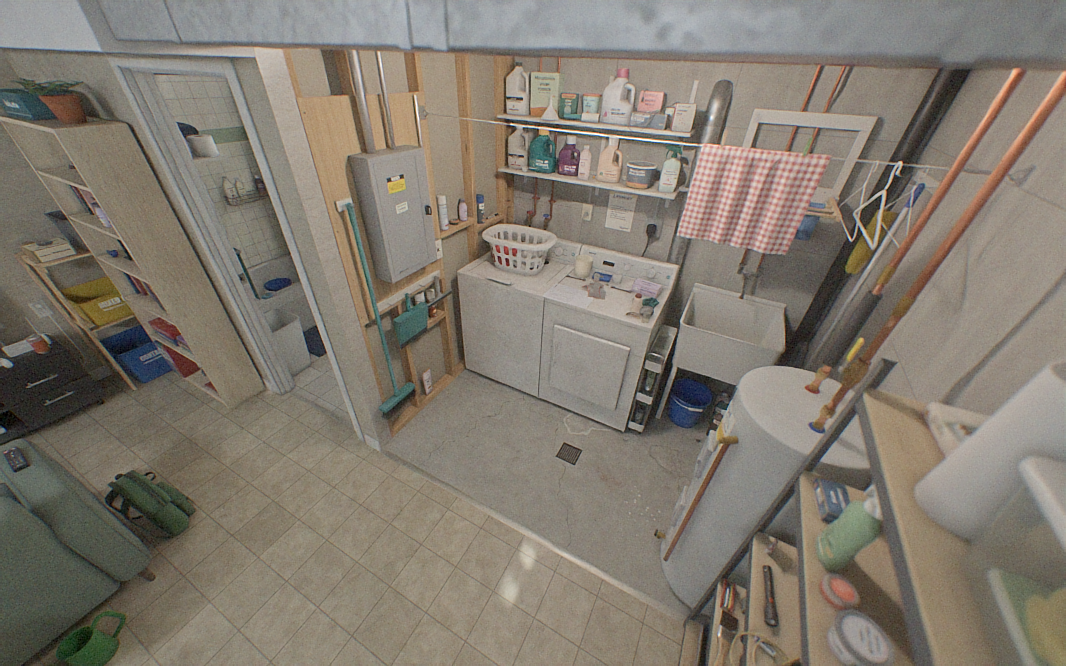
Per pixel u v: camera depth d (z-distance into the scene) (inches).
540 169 101.25
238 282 92.32
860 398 34.04
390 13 23.75
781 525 50.94
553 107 93.28
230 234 135.00
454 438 102.07
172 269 86.26
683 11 17.22
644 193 90.18
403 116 72.99
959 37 13.91
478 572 75.39
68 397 100.07
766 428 46.79
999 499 21.16
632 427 103.67
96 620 61.14
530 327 100.70
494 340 110.12
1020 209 42.59
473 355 118.34
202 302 93.43
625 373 93.54
